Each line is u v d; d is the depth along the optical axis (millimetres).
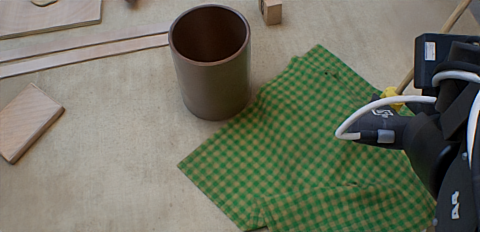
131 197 566
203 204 560
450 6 754
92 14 735
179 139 612
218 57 658
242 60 534
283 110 599
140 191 571
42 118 617
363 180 559
